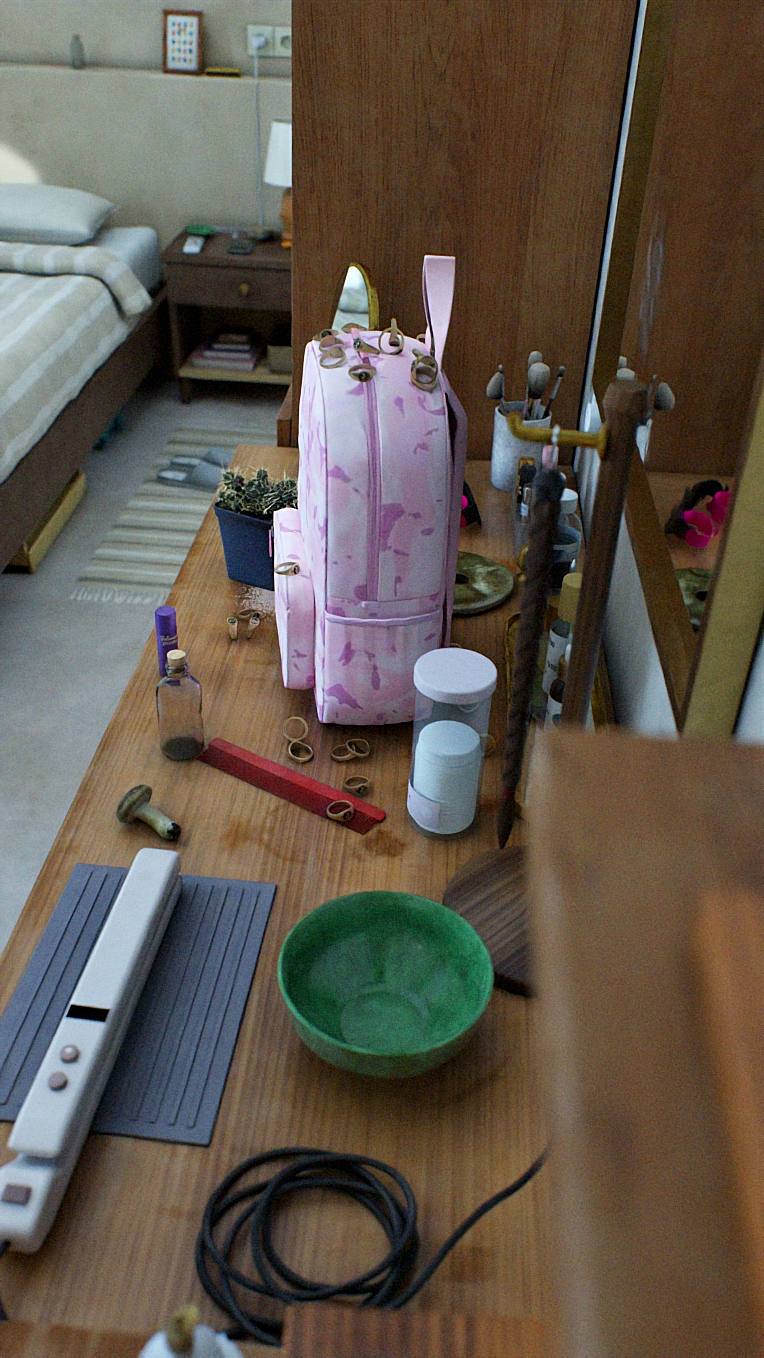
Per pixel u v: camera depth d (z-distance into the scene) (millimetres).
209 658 1160
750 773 262
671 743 271
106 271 3145
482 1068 757
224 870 904
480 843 943
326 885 895
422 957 800
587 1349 155
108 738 1042
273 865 911
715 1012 190
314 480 962
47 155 3789
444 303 952
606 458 655
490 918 848
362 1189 671
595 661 731
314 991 774
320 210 1459
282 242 3732
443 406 935
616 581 1174
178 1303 622
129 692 1104
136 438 3603
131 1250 645
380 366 941
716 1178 177
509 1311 625
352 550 942
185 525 3097
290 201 3634
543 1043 214
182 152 3753
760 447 589
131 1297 624
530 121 1385
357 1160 679
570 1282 165
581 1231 169
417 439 920
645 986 208
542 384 1436
